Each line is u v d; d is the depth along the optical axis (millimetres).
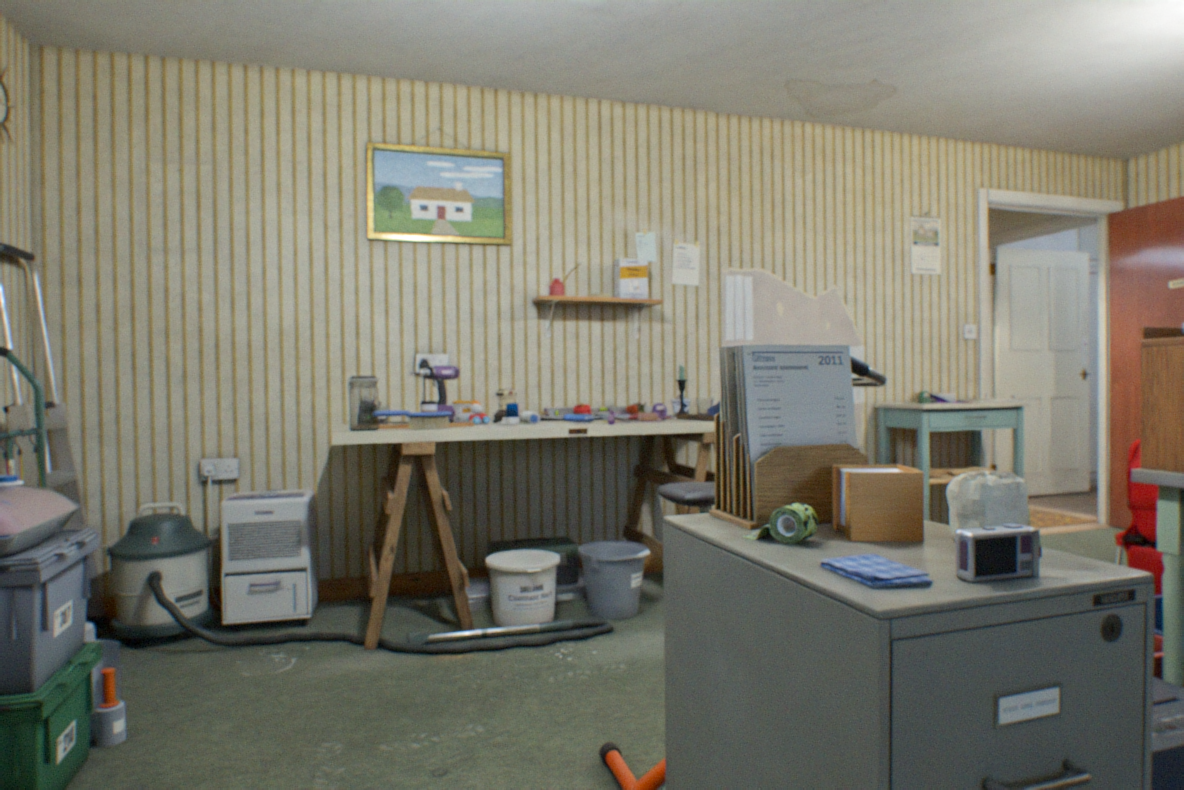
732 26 2889
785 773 944
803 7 2744
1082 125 4032
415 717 2109
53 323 2956
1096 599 853
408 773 1799
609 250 3648
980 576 854
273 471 3209
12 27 2753
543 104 3540
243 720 2094
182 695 2267
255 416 3185
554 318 3570
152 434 3068
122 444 3035
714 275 3817
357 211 3297
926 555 998
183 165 3088
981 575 854
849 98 3639
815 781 879
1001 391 5804
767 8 2750
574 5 2715
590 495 3636
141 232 3045
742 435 1260
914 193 4179
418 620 2994
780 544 1082
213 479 3139
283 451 3220
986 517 961
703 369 3806
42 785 1589
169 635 2828
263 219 3183
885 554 1008
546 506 3571
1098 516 4775
